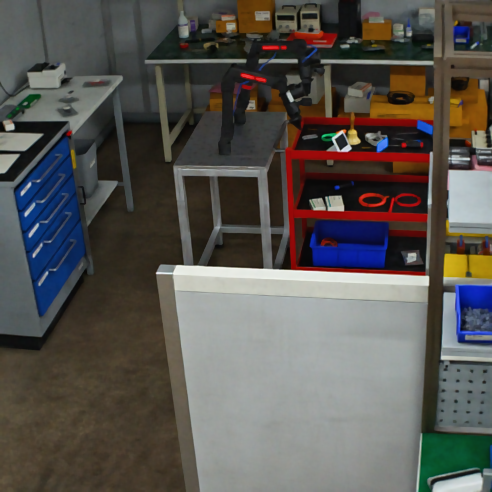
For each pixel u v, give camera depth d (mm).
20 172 4246
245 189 6123
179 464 3871
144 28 6907
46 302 4589
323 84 6531
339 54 5938
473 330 2285
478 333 2230
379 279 2586
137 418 4155
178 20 6431
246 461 3001
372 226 5008
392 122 4775
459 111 5826
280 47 4652
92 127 6801
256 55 4677
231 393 2869
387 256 4917
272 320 2702
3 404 4294
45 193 4525
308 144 4641
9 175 4226
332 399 2804
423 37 6074
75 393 4341
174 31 6658
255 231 5367
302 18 6322
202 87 7059
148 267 5324
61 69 5451
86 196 5653
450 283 2541
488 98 6663
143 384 4372
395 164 6164
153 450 3959
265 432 2922
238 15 6438
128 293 5093
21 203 4259
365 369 2724
